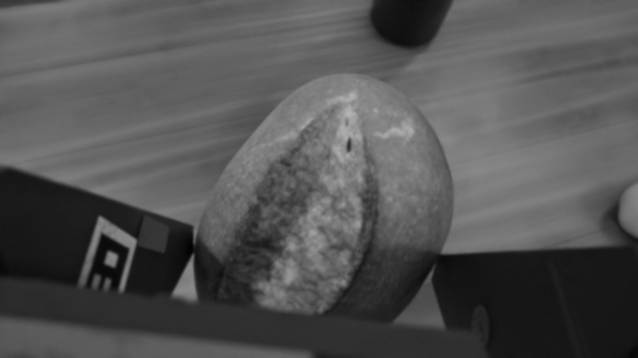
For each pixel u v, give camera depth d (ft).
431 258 0.407
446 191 0.402
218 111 1.228
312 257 0.375
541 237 1.155
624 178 1.262
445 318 0.415
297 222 0.384
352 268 0.367
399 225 0.368
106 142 1.153
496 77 1.381
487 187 1.205
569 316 0.226
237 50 1.329
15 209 0.179
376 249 0.364
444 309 0.421
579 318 0.218
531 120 1.321
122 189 1.101
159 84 1.248
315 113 0.378
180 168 1.141
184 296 1.004
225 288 0.401
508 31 1.475
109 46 1.289
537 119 1.325
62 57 1.256
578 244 1.157
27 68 1.229
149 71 1.264
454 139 1.264
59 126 1.160
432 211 0.385
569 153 1.281
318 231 0.375
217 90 1.258
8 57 1.239
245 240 0.382
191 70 1.280
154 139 1.171
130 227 0.297
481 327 0.330
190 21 1.360
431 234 0.392
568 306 0.228
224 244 0.394
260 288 0.396
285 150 0.376
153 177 1.123
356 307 0.380
